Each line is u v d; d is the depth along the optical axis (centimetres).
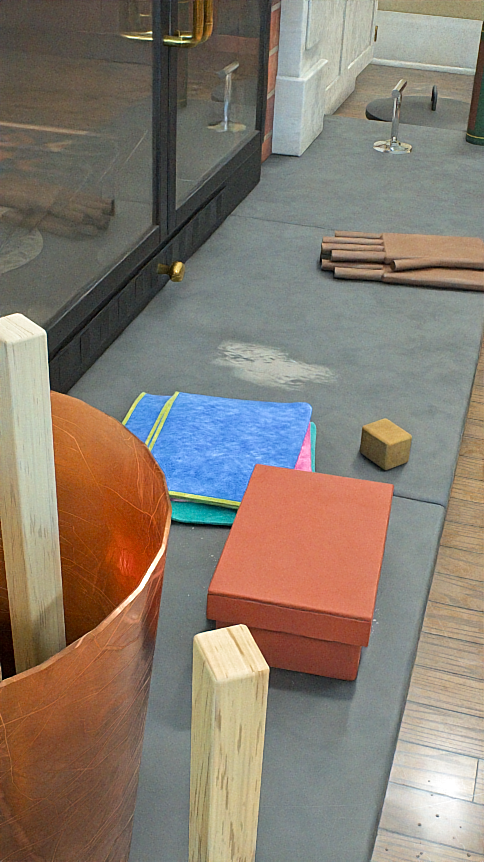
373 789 63.4
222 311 121.7
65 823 44.7
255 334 116.8
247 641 31.7
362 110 325.6
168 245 124.3
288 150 175.9
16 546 51.0
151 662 48.1
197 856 35.9
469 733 107.0
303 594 69.0
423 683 112.9
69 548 58.7
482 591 126.7
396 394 106.4
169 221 119.5
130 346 113.0
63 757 41.9
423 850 94.5
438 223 151.0
